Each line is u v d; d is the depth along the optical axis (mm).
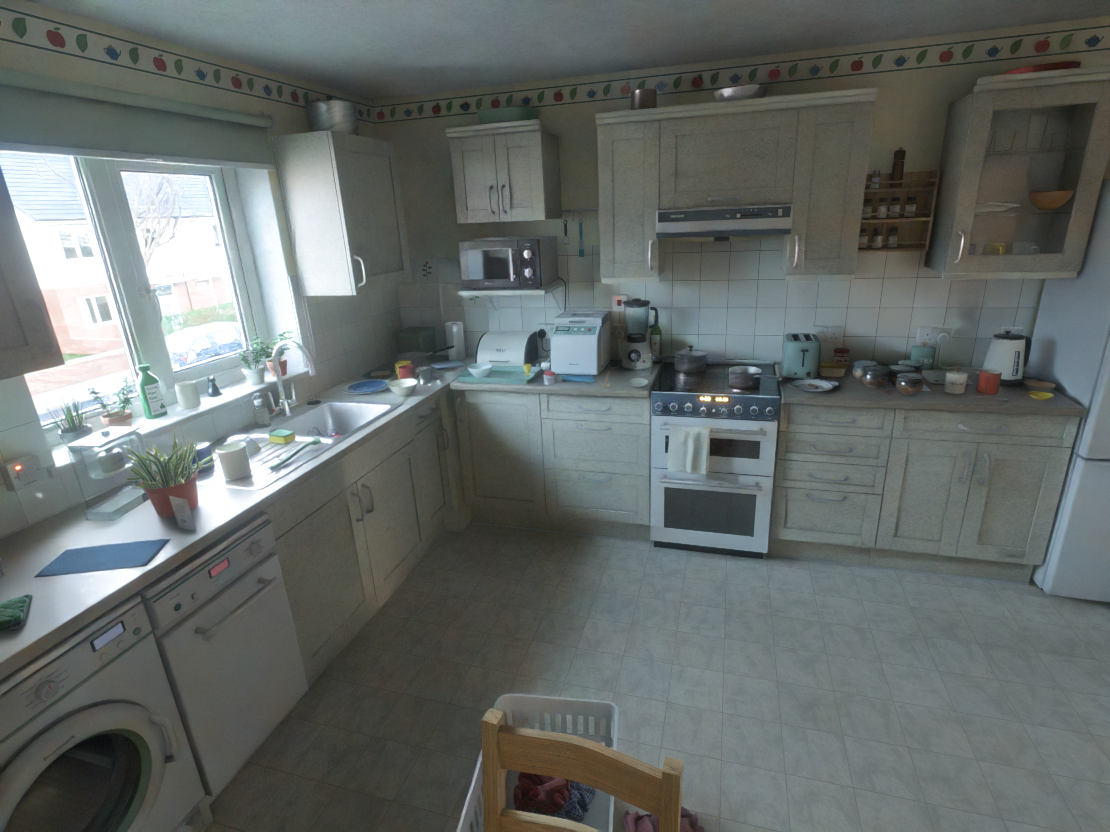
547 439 3106
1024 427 2460
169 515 1800
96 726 1394
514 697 1893
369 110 3349
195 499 1850
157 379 2265
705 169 2711
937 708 2092
